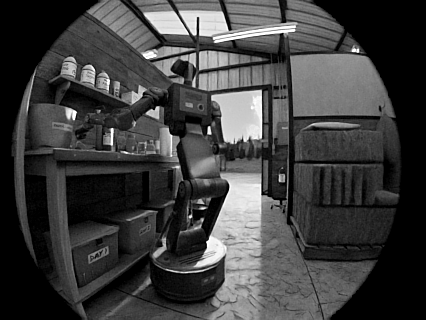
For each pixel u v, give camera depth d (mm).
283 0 2394
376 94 1851
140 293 985
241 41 4134
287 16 2818
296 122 2207
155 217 1345
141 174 1937
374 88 1855
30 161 684
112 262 926
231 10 3163
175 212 943
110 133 1123
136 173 1888
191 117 1147
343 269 1153
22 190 570
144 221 1215
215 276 955
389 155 1625
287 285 1059
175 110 1004
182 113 1029
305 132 1773
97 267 829
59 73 1027
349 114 1989
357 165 1256
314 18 2571
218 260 985
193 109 1068
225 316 830
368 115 1907
